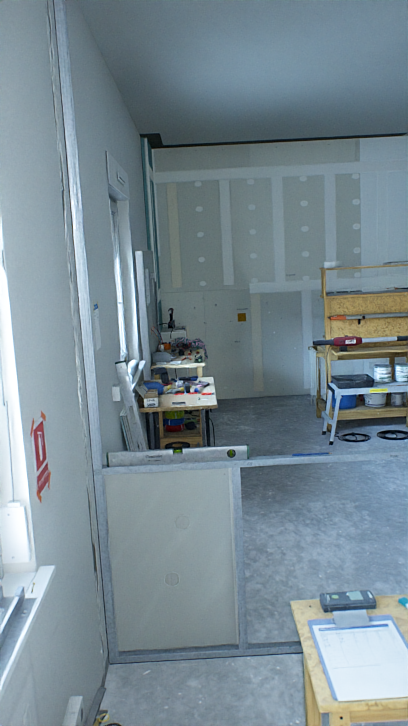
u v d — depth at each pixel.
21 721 1.580
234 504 2.798
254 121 6.146
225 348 7.804
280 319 7.759
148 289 5.668
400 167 7.495
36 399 1.891
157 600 2.916
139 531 2.861
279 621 3.174
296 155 7.452
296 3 3.207
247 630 3.114
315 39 3.785
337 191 7.527
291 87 4.902
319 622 1.761
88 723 1.868
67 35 2.520
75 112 2.824
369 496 4.673
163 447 5.571
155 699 2.666
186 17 3.319
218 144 7.395
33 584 1.710
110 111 4.133
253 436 6.311
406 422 6.348
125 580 2.897
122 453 2.763
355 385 5.857
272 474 5.230
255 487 4.966
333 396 6.394
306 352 7.829
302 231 7.594
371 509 4.444
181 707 2.611
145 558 2.882
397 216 7.586
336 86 4.945
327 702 1.456
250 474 5.257
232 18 3.369
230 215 7.548
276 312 7.744
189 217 7.544
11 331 1.681
